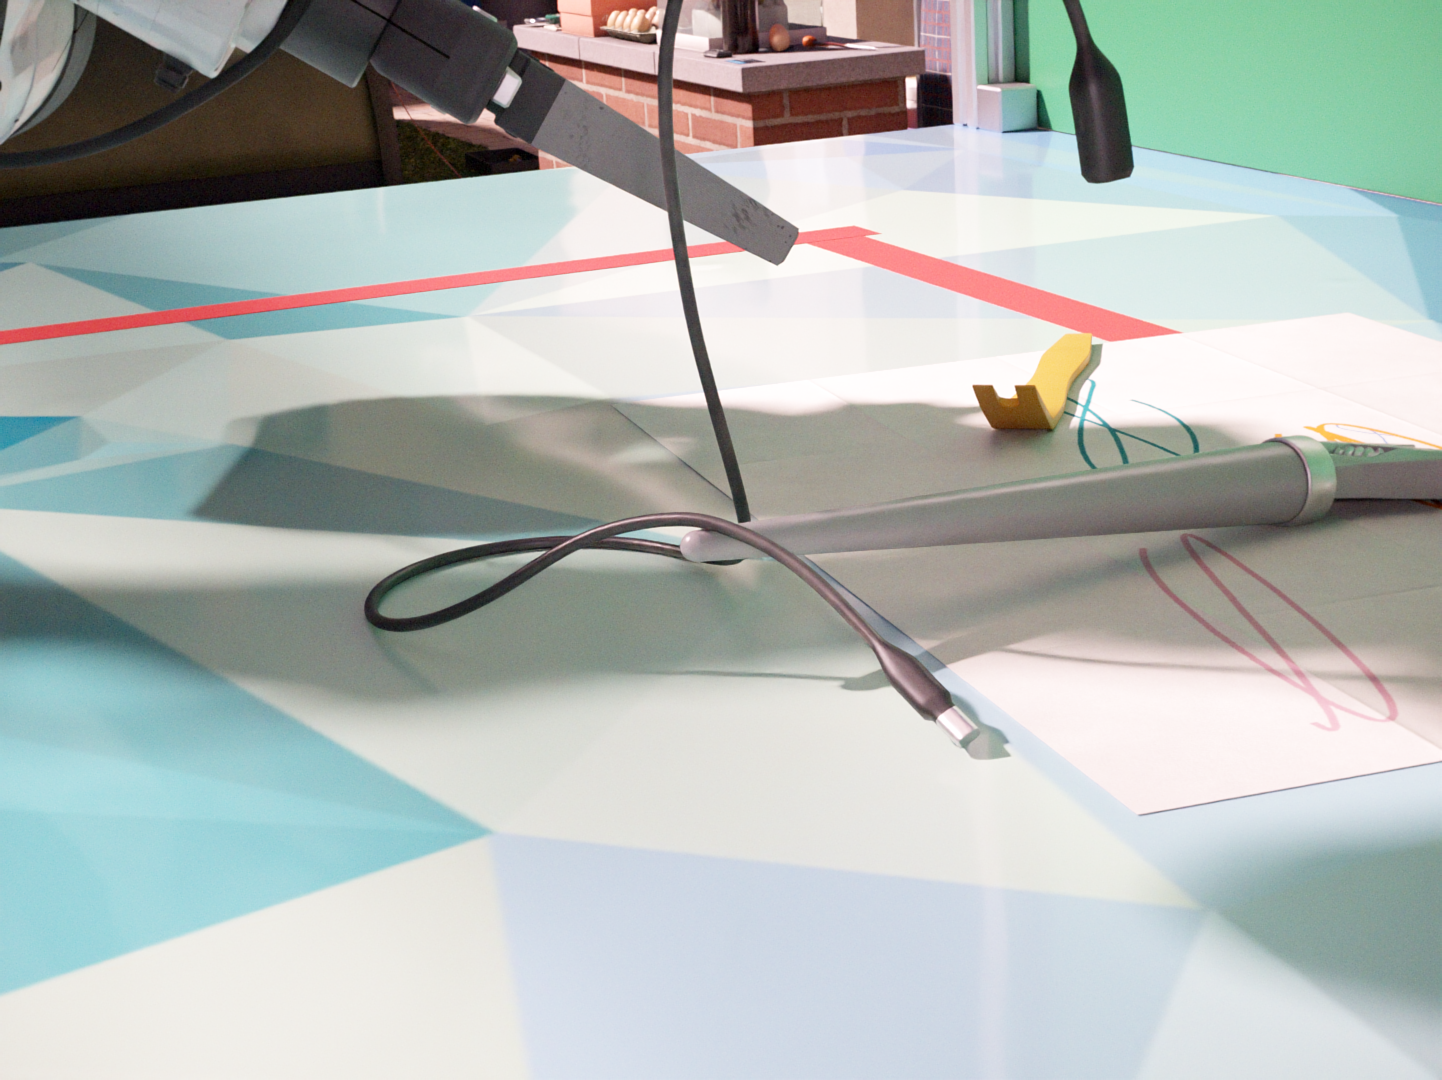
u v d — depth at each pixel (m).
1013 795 0.544
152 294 1.184
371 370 0.996
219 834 0.547
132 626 0.693
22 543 0.780
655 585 0.703
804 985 0.463
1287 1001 0.447
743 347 1.000
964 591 0.681
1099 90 0.560
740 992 0.461
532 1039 0.448
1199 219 1.225
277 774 0.580
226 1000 0.470
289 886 0.518
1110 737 0.572
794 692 0.613
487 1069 0.439
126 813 0.562
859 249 1.197
